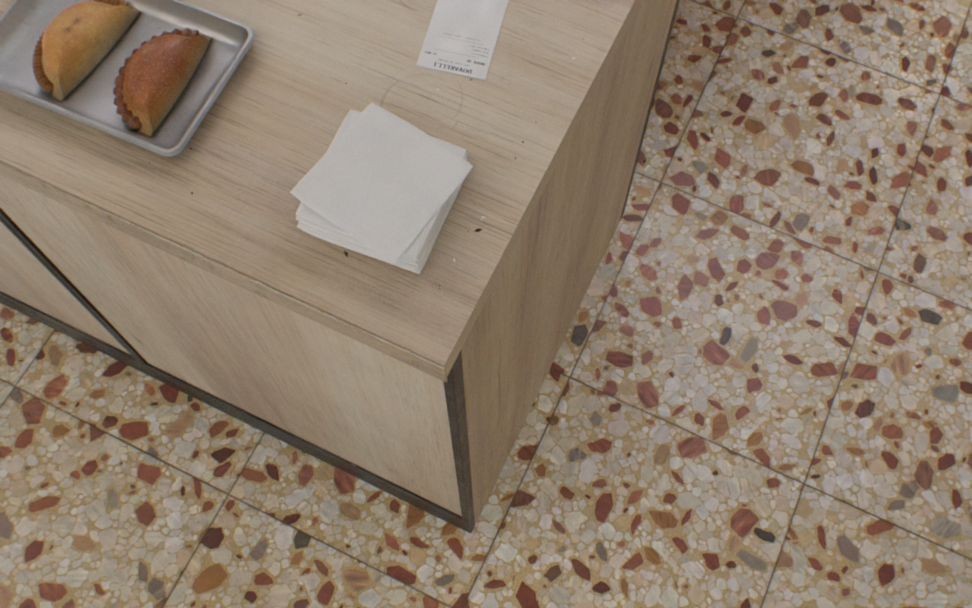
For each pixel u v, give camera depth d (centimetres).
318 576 163.8
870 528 168.1
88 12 93.7
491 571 164.5
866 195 194.0
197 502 168.4
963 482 171.4
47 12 97.8
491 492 169.7
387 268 87.3
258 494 169.1
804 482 171.1
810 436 174.4
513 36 97.5
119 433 173.1
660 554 165.9
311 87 94.8
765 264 187.7
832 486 170.9
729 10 211.7
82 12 93.7
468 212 89.6
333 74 95.4
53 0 98.4
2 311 182.0
